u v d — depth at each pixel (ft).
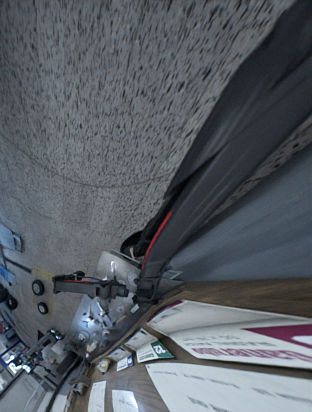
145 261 0.845
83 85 3.333
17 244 7.314
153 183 2.965
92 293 1.252
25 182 4.852
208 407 0.815
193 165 0.584
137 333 1.282
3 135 4.765
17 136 4.471
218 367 0.855
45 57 3.625
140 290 1.165
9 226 6.829
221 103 0.628
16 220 6.173
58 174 3.985
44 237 5.559
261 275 1.213
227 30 2.621
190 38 2.725
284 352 0.782
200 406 0.830
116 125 3.127
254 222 1.828
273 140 0.571
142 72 2.927
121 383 1.369
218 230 2.241
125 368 1.506
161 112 2.858
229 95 0.599
